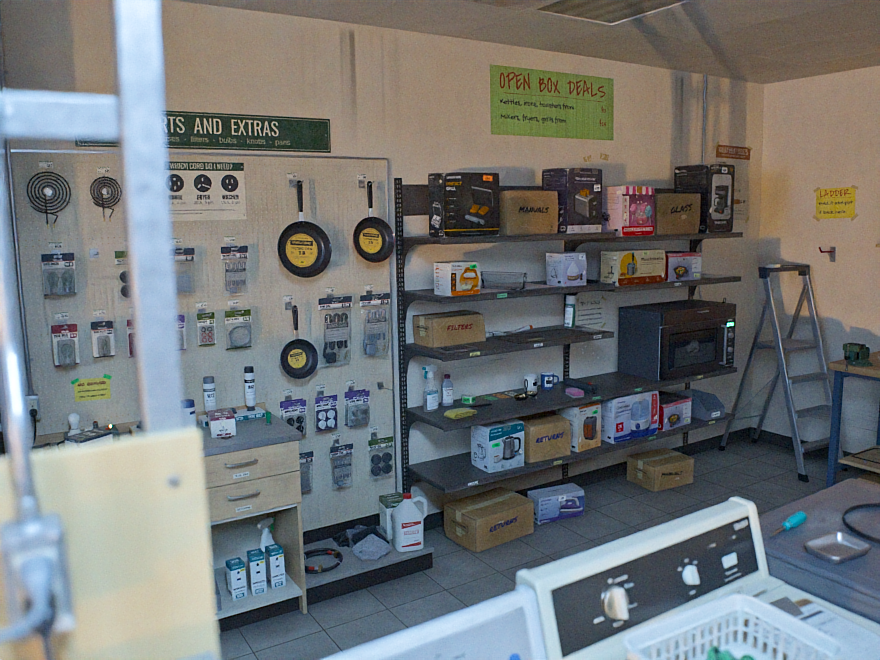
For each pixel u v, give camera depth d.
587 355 4.848
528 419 4.279
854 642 1.524
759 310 5.778
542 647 1.431
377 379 3.983
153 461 0.749
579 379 4.752
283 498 3.255
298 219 3.635
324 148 3.677
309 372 3.632
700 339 5.062
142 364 0.750
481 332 4.073
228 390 3.544
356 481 4.016
